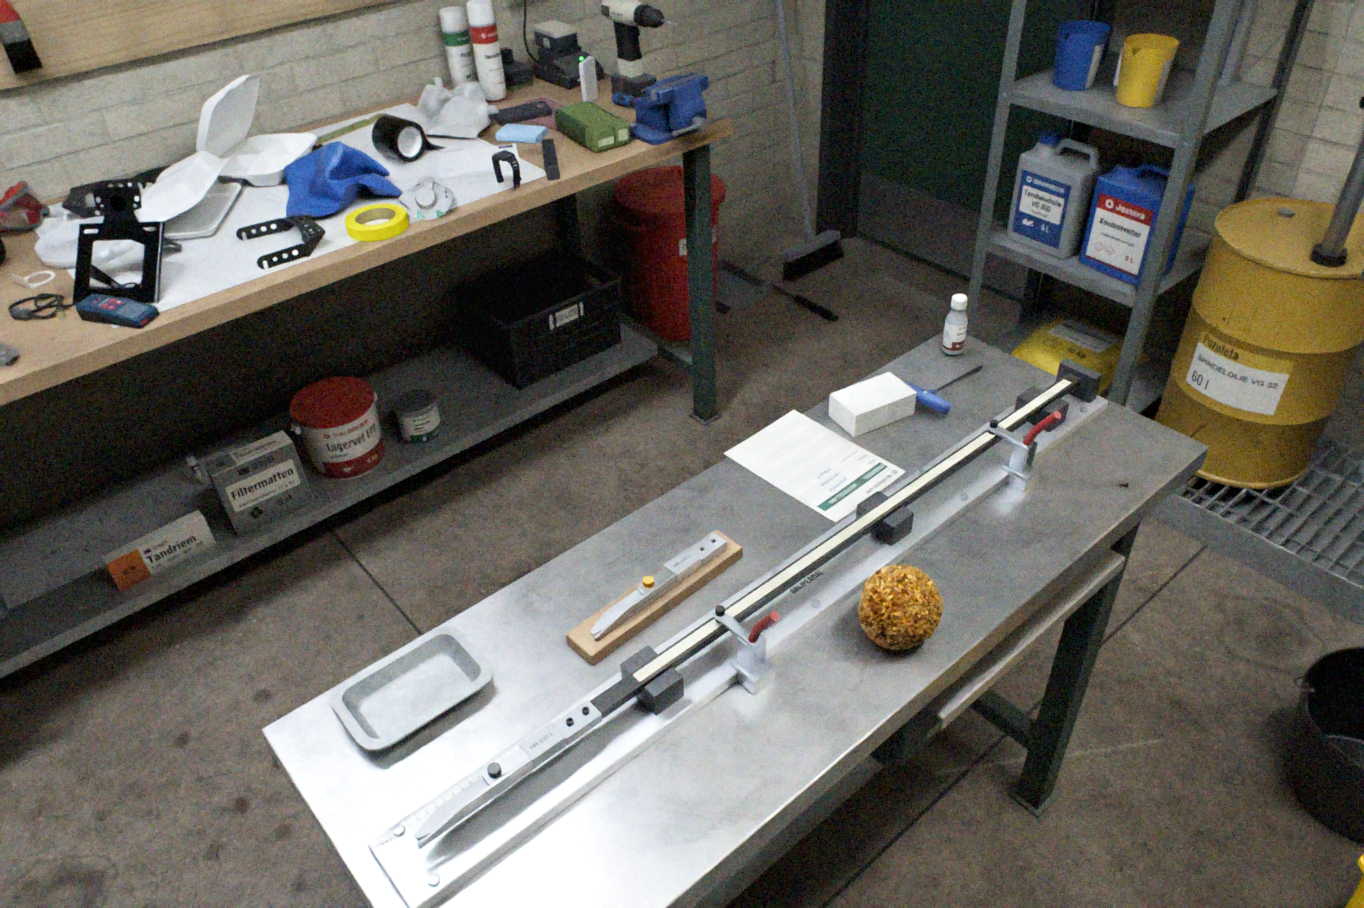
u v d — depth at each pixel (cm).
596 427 297.5
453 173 219.6
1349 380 254.0
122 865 193.1
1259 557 238.6
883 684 110.5
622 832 97.8
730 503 135.2
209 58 229.6
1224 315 231.5
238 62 234.0
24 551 237.4
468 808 94.9
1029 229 262.2
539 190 214.8
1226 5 199.6
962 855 187.6
